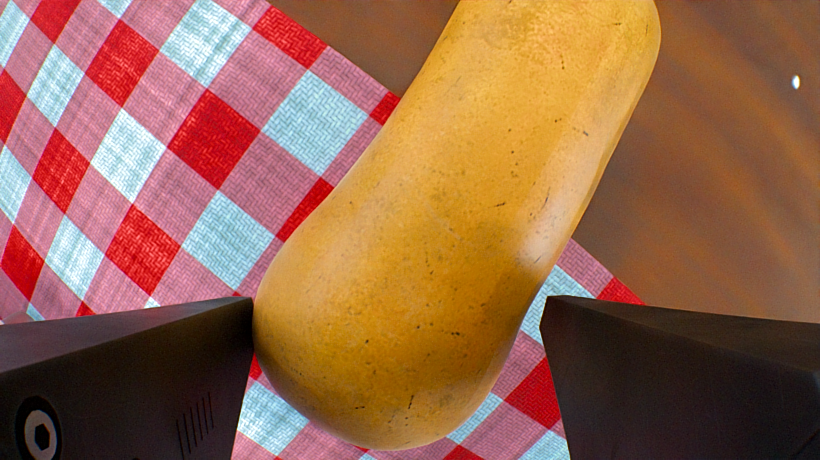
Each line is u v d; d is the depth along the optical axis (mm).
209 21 136
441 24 145
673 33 145
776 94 148
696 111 149
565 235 106
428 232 95
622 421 70
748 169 152
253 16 136
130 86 138
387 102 141
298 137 142
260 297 107
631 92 102
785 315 162
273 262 111
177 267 147
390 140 103
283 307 98
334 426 97
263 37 137
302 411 100
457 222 95
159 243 146
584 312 92
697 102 148
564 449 159
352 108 141
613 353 77
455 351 95
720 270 158
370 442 99
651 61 104
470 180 95
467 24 101
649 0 100
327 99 140
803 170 152
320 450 158
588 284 149
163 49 137
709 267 157
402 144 101
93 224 145
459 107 97
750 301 160
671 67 147
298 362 95
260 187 144
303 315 95
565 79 94
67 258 147
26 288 148
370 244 96
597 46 94
